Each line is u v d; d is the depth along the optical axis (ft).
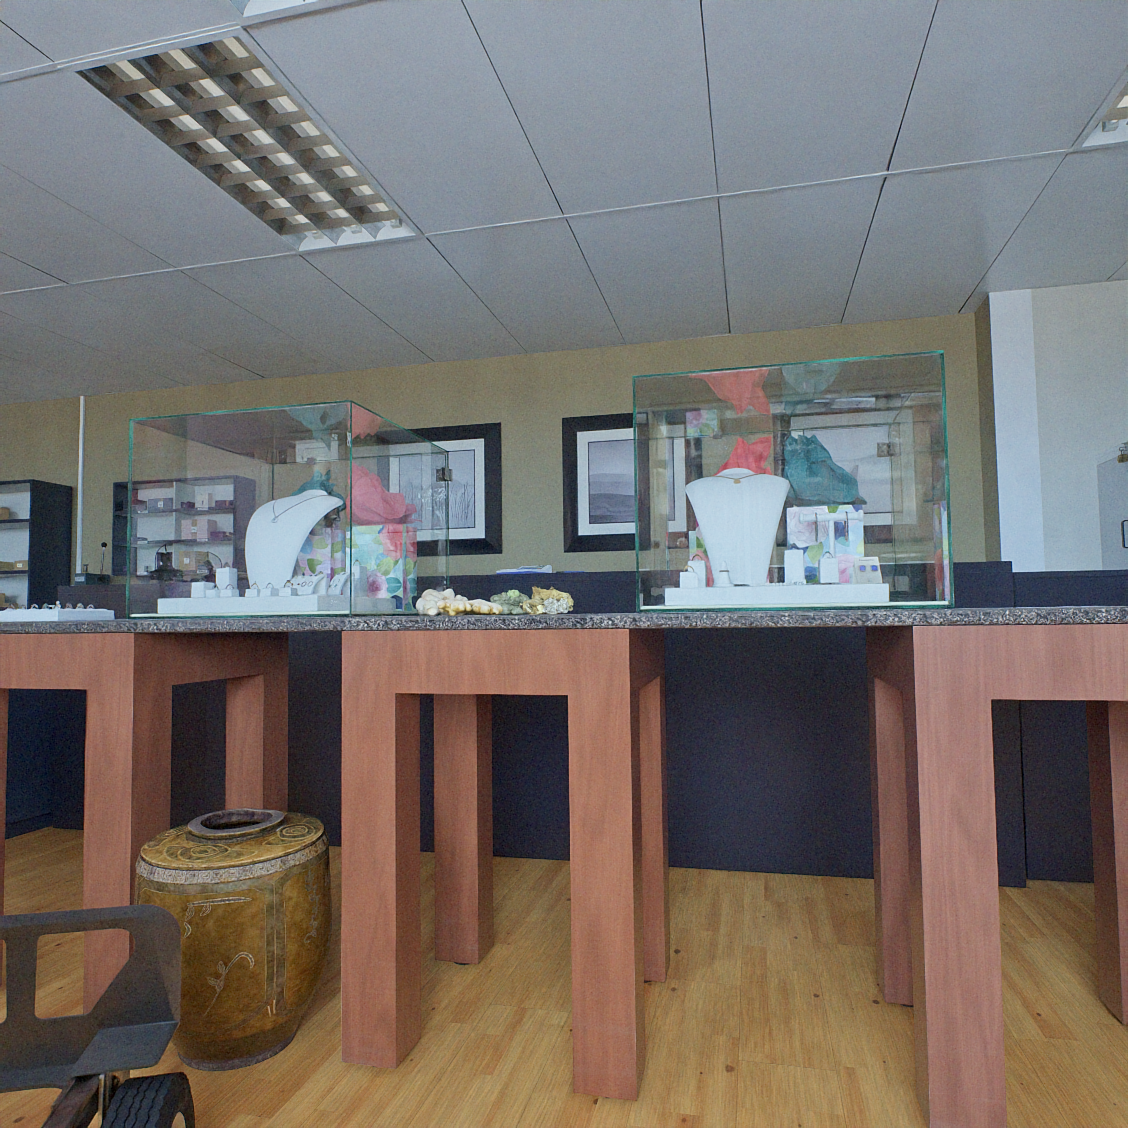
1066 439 12.324
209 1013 4.939
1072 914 7.600
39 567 16.831
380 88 7.598
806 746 8.915
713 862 9.087
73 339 14.248
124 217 9.958
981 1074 4.261
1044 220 10.348
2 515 17.556
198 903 4.926
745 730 9.080
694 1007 5.921
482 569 15.378
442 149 8.613
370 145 8.522
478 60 7.237
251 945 4.997
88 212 9.822
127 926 3.980
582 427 14.919
